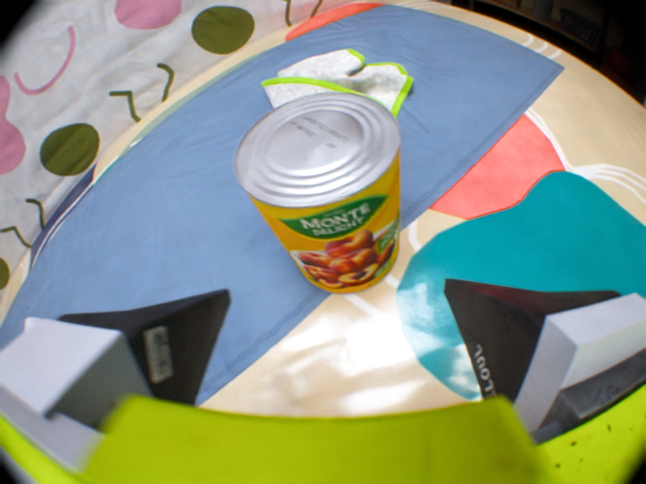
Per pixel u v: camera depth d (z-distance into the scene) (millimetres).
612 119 207
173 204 275
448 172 219
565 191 186
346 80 256
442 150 230
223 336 198
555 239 173
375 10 438
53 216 375
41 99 242
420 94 272
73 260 289
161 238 257
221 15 367
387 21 395
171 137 344
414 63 306
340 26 412
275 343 188
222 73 410
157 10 287
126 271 251
